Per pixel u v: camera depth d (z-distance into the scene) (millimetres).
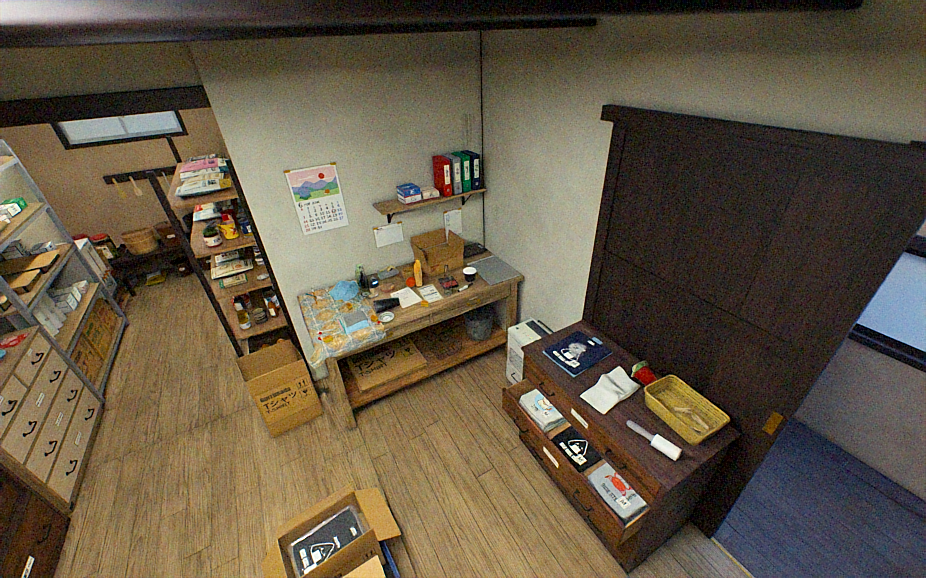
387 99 2379
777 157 1253
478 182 2774
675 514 1800
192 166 2706
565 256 2410
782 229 1311
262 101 2067
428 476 2384
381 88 2332
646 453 1567
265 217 2345
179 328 3766
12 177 3622
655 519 1625
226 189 2390
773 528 2060
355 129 2367
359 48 2177
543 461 2356
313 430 2703
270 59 2001
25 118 1671
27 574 1861
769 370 1493
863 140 1069
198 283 4481
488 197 3017
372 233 2749
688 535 2048
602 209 1976
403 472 2413
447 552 2026
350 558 1643
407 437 2625
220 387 3084
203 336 3645
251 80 2002
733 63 1312
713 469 1751
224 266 2767
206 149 4449
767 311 1434
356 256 2770
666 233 1705
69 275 3485
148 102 1842
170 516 2241
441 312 2607
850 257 1176
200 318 3892
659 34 1498
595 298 2234
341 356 2361
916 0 939
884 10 988
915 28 953
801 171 1209
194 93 1910
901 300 2005
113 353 3365
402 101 2429
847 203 1144
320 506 1904
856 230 1145
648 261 1836
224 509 2263
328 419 2777
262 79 2023
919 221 1021
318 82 2155
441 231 3005
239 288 2606
